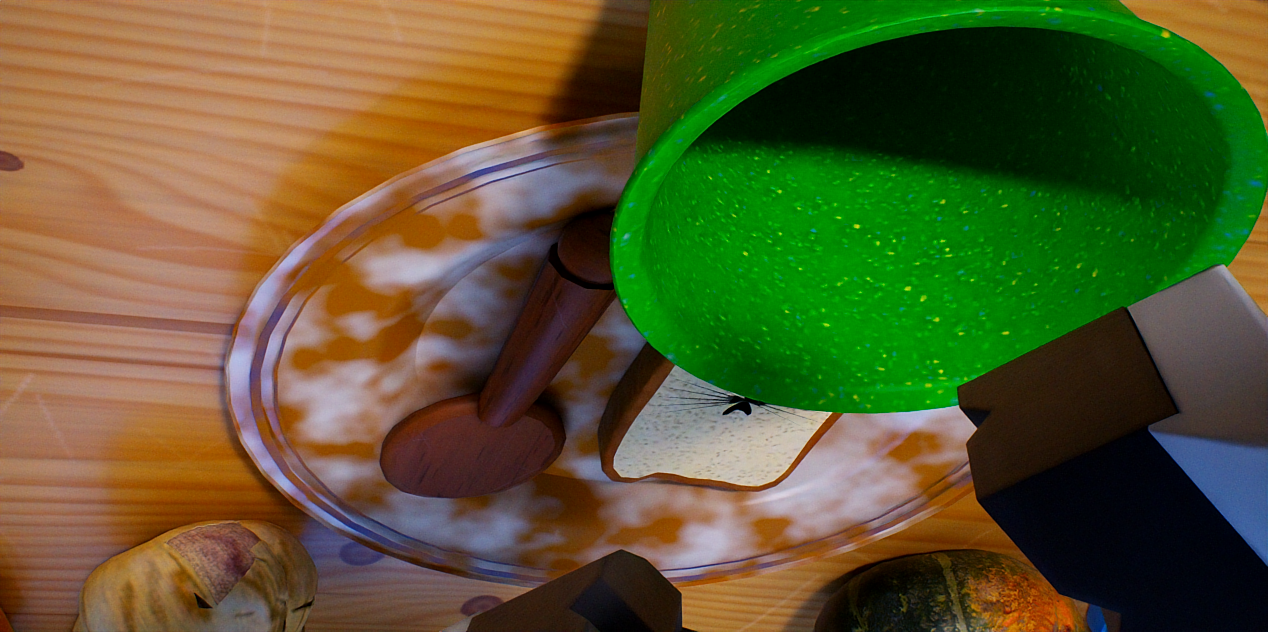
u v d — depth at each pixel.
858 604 0.446
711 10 0.219
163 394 0.381
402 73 0.312
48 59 0.303
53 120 0.314
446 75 0.313
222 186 0.331
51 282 0.349
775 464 0.397
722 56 0.205
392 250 0.329
